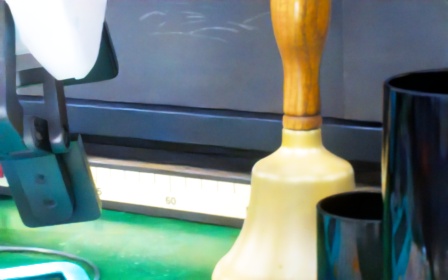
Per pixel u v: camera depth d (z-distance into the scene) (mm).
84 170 461
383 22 579
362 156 592
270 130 620
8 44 417
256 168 543
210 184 647
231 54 643
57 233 651
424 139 355
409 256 365
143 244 622
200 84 658
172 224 657
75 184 466
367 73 588
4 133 413
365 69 588
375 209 450
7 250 624
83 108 691
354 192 449
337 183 528
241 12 635
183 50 661
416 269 363
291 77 533
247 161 649
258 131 625
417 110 356
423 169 357
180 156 675
